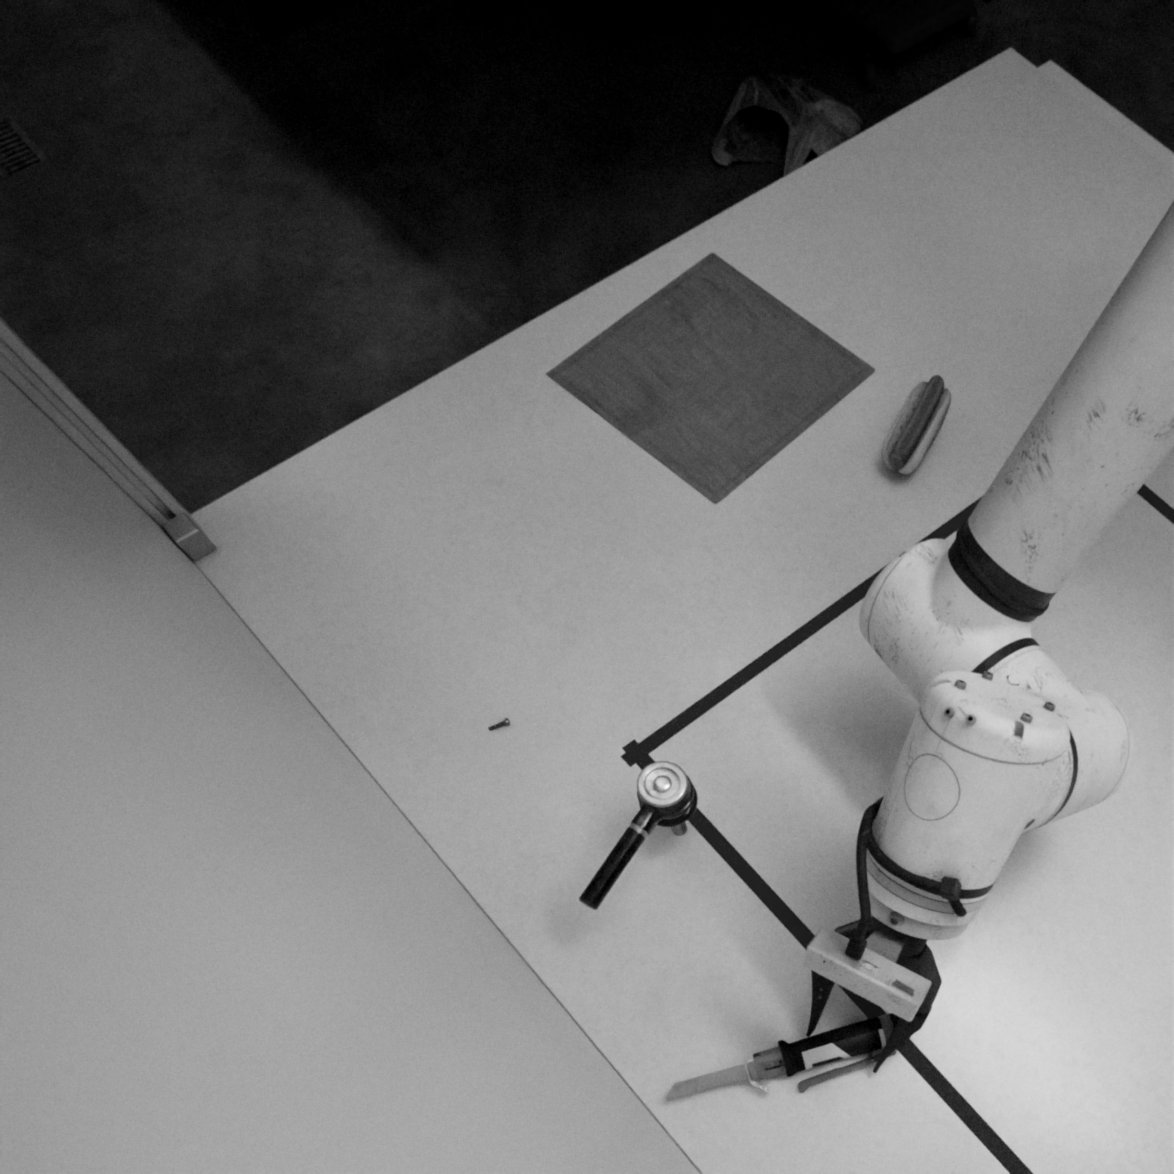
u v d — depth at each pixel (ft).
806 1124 2.250
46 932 0.470
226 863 0.814
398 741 2.508
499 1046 1.254
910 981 1.745
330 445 2.788
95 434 2.299
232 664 1.778
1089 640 2.695
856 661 2.641
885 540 2.769
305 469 2.759
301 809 1.293
